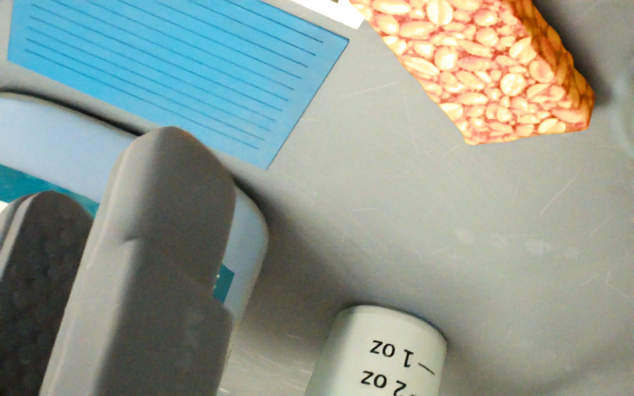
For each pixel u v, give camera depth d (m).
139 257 0.151
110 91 0.408
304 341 0.577
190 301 0.156
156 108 0.408
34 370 0.174
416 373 0.492
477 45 0.298
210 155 0.179
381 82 0.354
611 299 0.436
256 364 0.633
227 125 0.404
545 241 0.411
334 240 0.463
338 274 0.491
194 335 0.154
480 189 0.393
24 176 0.404
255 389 0.675
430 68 0.313
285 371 0.628
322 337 0.564
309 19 0.336
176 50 0.371
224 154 0.426
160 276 0.153
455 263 0.449
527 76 0.303
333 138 0.393
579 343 0.481
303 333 0.567
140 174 0.165
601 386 0.516
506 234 0.415
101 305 0.148
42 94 0.428
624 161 0.351
